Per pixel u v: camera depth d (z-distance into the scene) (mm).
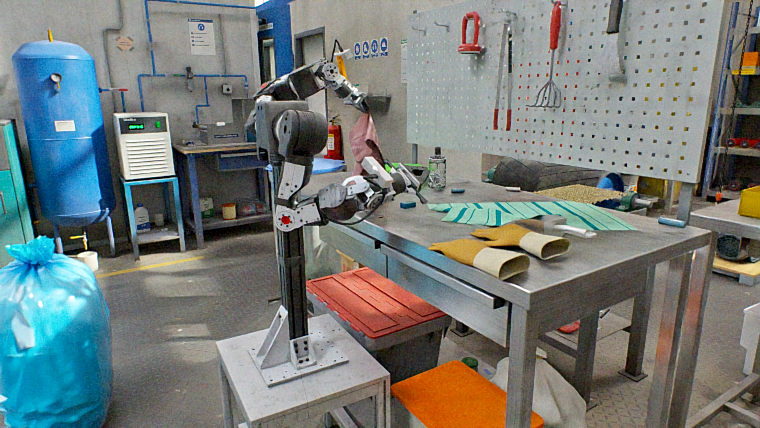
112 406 1972
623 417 1866
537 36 1586
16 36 3511
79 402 1704
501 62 1683
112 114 3728
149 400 2008
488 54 1781
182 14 4065
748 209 1347
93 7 3724
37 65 3194
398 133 5036
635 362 2098
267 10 4494
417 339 1767
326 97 6342
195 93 4248
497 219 1324
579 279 951
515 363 968
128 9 3850
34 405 1626
